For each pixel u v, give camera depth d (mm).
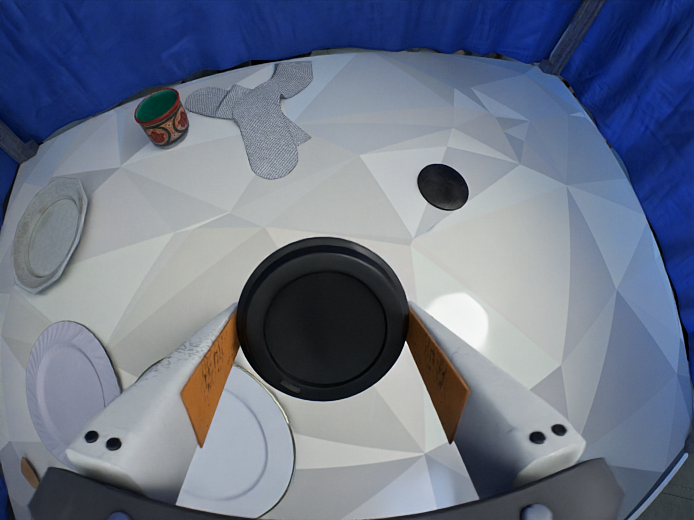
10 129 440
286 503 328
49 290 404
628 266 481
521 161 547
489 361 94
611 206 534
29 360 338
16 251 392
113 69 482
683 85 310
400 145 535
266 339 135
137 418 60
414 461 357
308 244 137
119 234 451
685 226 417
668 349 413
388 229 474
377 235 470
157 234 454
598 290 457
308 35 584
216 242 454
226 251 450
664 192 459
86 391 348
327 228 470
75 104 500
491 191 513
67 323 373
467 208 496
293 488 337
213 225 464
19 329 370
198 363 96
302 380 138
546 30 574
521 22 576
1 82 318
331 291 134
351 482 344
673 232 460
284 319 134
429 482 345
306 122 544
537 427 57
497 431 63
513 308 439
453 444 366
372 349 139
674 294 1229
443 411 96
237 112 526
